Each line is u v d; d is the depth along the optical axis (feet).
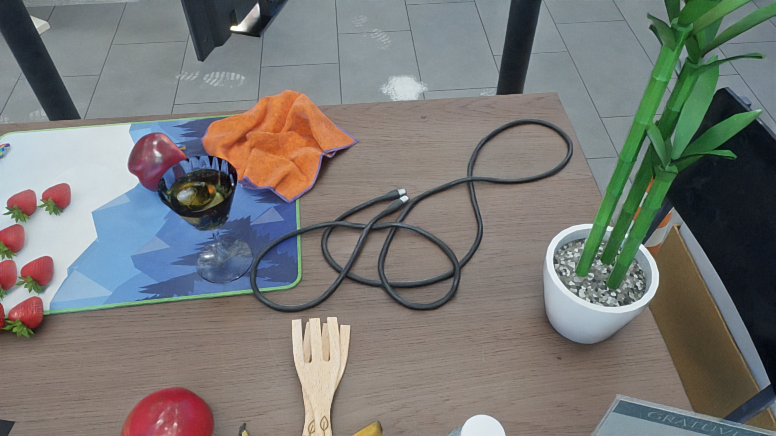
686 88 1.684
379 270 2.594
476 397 2.267
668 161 1.837
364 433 2.028
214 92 7.440
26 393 2.277
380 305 2.528
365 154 3.117
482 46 8.072
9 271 2.521
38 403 2.252
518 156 3.107
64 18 8.516
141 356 2.376
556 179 3.001
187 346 2.405
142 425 1.920
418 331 2.448
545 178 3.005
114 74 7.676
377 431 2.039
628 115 7.156
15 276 2.541
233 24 7.945
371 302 2.537
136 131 3.217
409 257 2.689
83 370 2.338
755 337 2.834
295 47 8.058
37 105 7.279
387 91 7.451
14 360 2.366
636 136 1.746
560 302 2.222
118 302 2.526
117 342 2.416
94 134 3.202
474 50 8.012
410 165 3.065
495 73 7.687
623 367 2.346
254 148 3.014
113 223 2.805
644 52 7.982
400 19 8.497
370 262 2.672
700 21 1.491
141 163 2.783
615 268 2.161
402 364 2.354
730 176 3.013
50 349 2.396
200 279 2.601
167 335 2.437
